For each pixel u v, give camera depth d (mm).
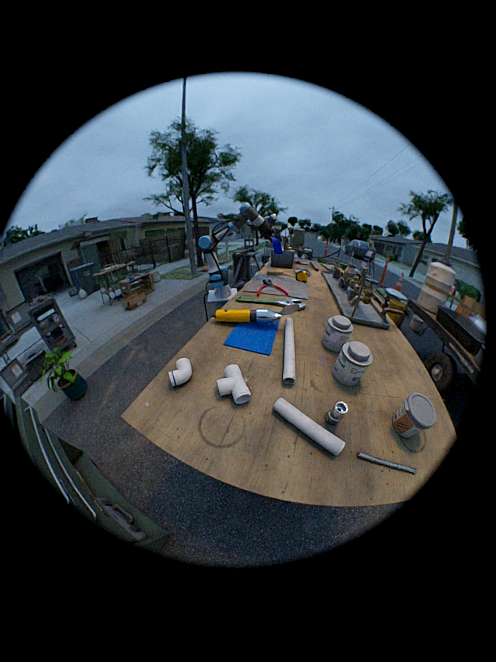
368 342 392
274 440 207
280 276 935
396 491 76
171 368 350
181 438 210
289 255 1137
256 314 468
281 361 362
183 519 400
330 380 299
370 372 297
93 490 335
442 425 116
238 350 403
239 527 381
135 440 786
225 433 222
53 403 829
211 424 236
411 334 1610
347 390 269
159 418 239
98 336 1845
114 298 3143
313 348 394
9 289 2400
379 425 185
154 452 739
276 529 354
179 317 2275
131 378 1276
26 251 2693
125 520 254
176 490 549
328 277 991
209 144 2776
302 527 338
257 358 375
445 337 697
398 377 263
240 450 196
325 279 920
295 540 278
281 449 192
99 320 2274
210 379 324
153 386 301
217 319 507
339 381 291
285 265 1192
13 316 1061
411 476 81
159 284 3812
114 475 532
